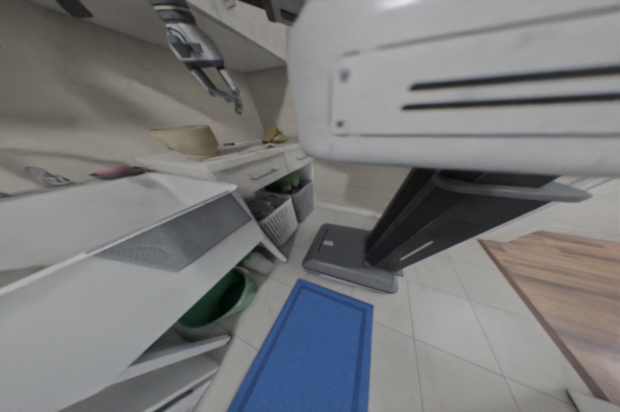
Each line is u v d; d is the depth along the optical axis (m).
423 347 0.577
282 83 0.739
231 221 0.369
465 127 0.059
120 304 0.227
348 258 0.722
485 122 0.056
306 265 0.735
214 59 0.270
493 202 0.221
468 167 0.076
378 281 0.631
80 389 0.221
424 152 0.073
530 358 0.544
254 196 1.146
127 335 0.253
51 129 0.367
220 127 0.743
